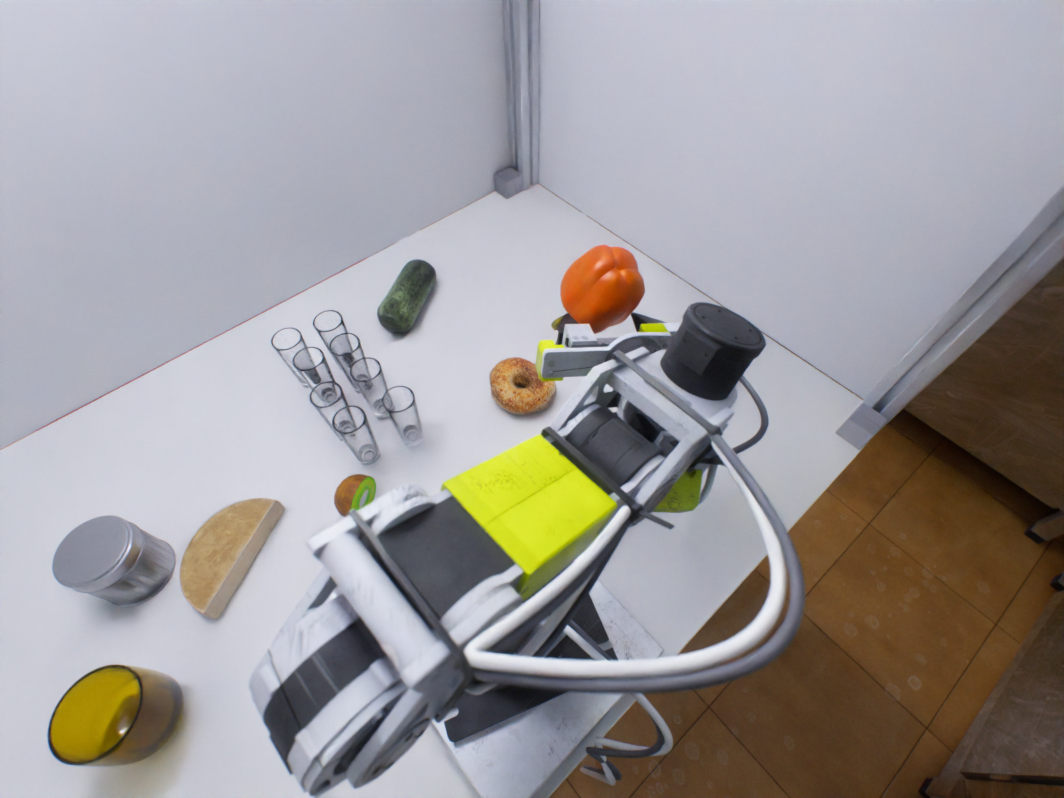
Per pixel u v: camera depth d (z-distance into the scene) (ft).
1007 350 3.822
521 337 2.625
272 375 2.507
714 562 1.992
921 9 1.509
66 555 1.757
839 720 3.821
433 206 3.051
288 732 0.744
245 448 2.287
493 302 2.761
